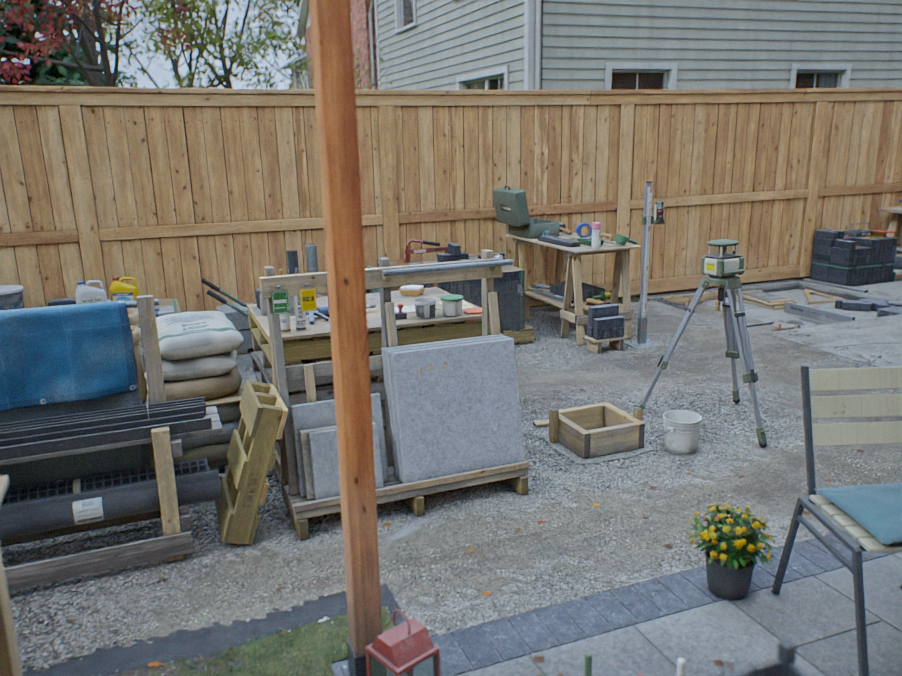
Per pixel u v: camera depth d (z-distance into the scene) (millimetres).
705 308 7893
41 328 3036
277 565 3077
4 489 1855
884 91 8489
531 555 3108
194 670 2483
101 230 5937
